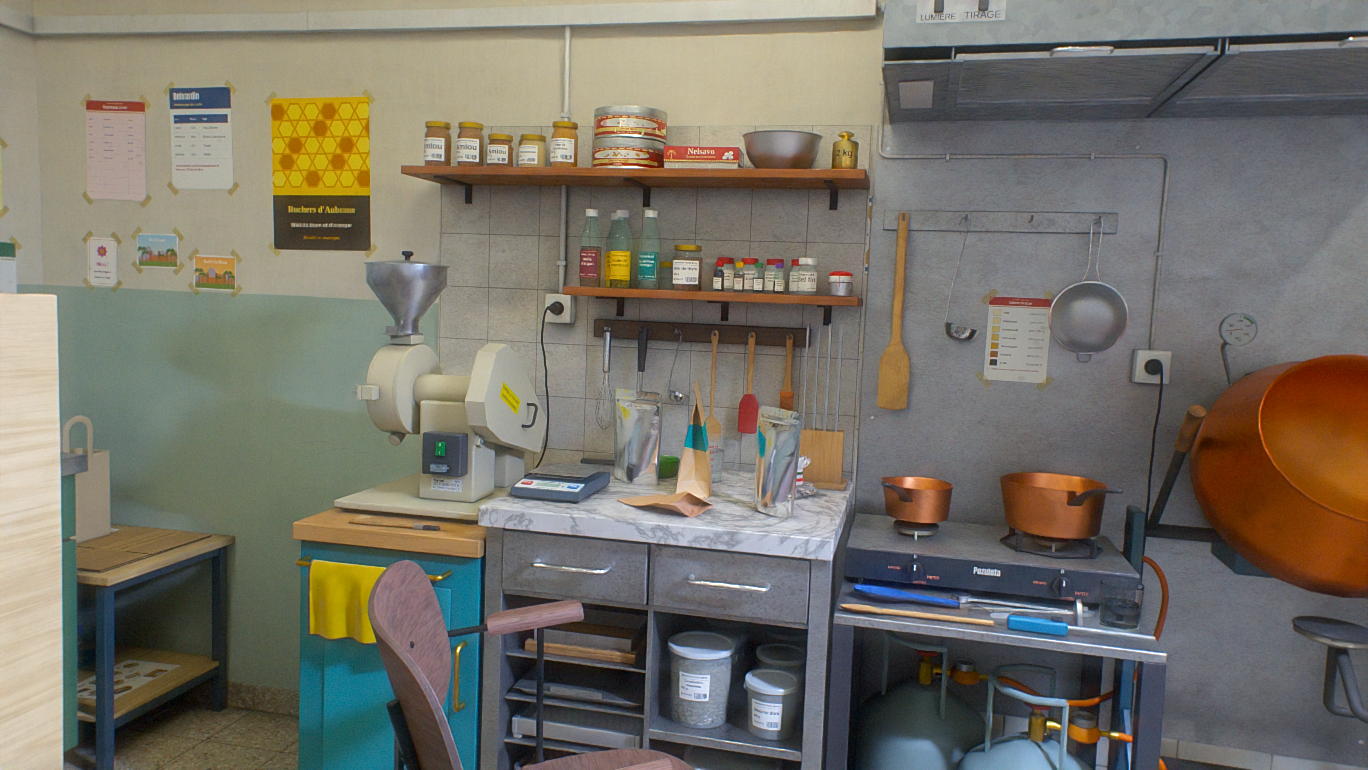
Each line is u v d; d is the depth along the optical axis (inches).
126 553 107.56
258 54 111.62
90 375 120.72
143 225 117.16
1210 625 92.44
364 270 110.76
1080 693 93.27
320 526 84.89
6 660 33.76
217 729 113.68
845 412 98.86
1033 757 76.45
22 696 34.46
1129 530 85.30
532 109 104.44
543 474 86.25
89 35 116.29
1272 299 88.95
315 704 87.38
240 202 113.80
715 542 75.91
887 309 97.03
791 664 84.88
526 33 103.88
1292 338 88.84
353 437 112.92
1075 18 69.17
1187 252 90.25
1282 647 91.16
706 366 101.91
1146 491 92.76
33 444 34.17
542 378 106.41
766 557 76.21
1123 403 92.59
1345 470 79.48
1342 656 70.38
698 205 100.71
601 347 104.50
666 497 80.99
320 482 114.43
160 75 114.84
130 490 120.77
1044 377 94.02
